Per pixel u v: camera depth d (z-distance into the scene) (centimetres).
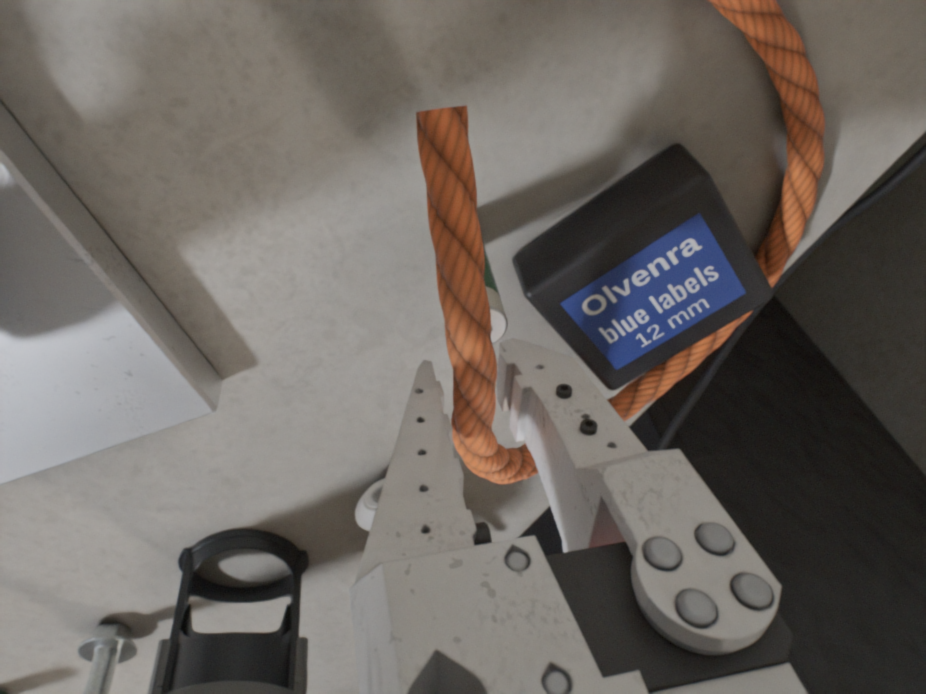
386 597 10.8
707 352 25.7
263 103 19.2
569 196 22.4
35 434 23.6
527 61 19.4
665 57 19.8
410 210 21.9
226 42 18.0
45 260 19.4
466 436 16.7
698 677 10.4
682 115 21.1
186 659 27.1
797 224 23.0
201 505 29.8
